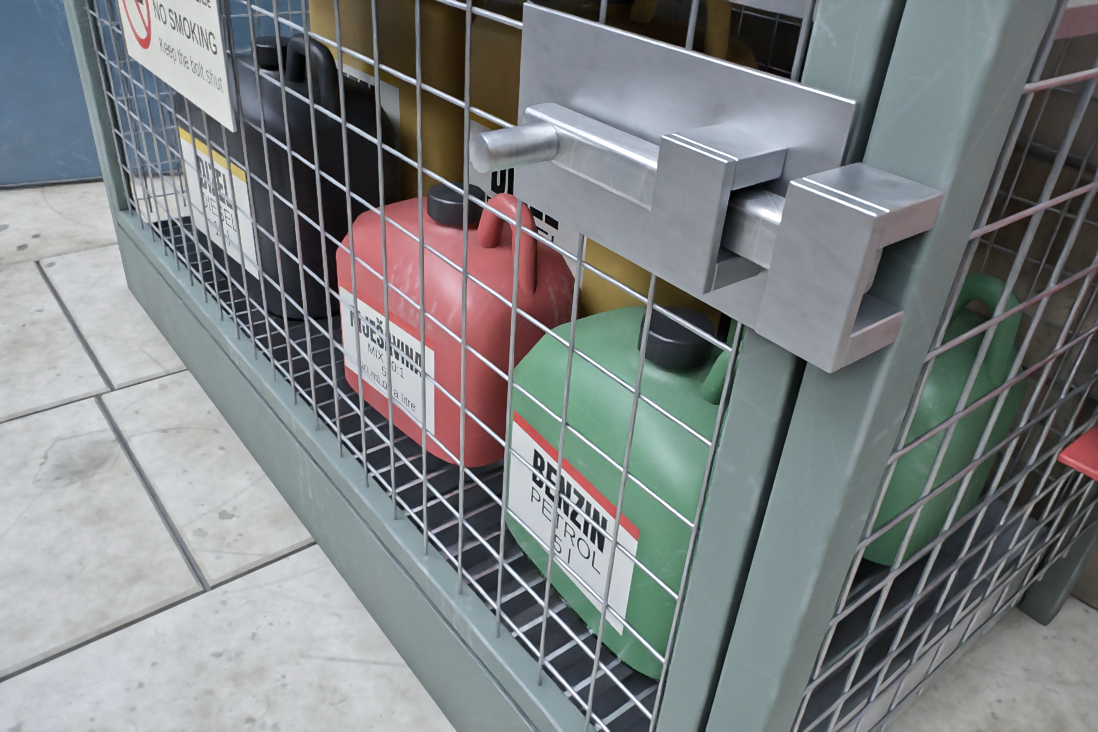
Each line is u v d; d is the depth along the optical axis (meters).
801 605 0.342
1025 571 0.803
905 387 0.297
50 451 0.981
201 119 0.986
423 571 0.665
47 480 0.939
